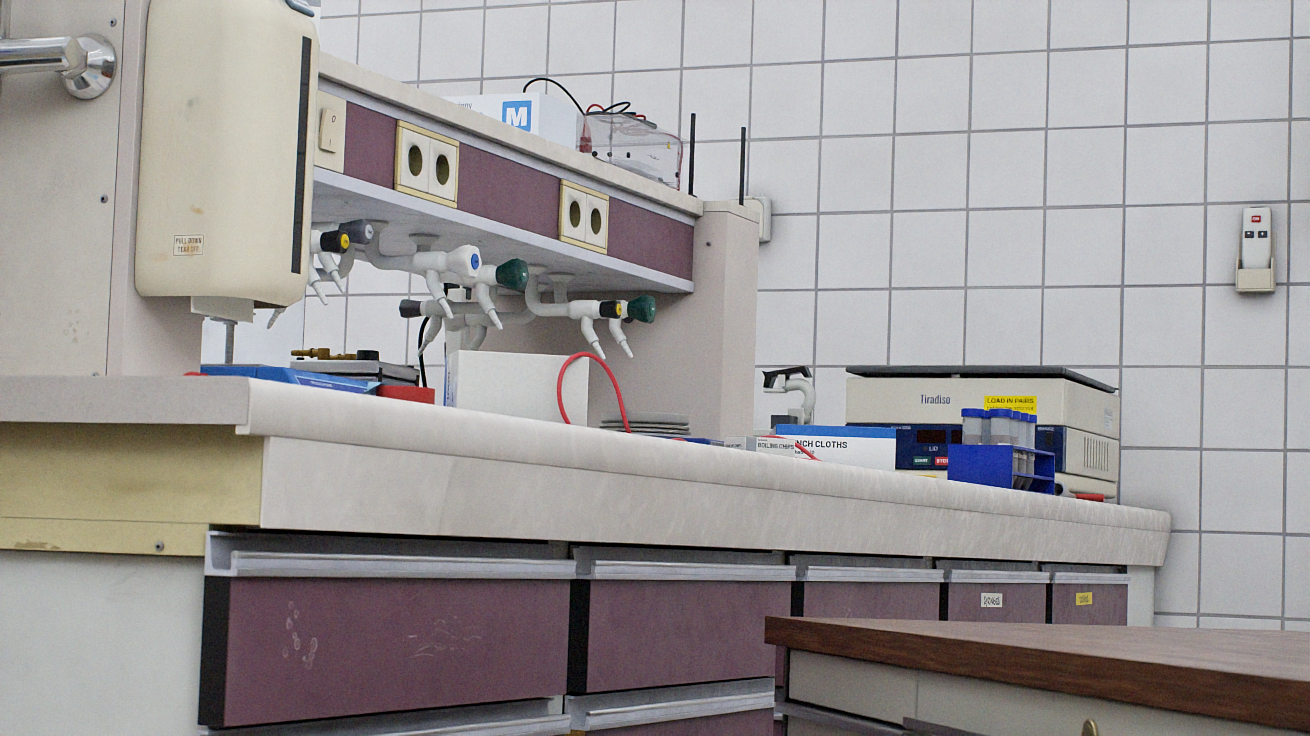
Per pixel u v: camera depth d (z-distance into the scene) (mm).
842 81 4759
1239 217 4437
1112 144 4540
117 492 1671
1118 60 4548
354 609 1776
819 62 4782
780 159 4795
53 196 2421
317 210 3084
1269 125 4430
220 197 2357
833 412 4709
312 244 2827
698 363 3853
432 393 1961
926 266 4661
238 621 1634
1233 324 4425
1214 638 1992
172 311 2449
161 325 2432
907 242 4680
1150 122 4515
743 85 4839
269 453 1626
